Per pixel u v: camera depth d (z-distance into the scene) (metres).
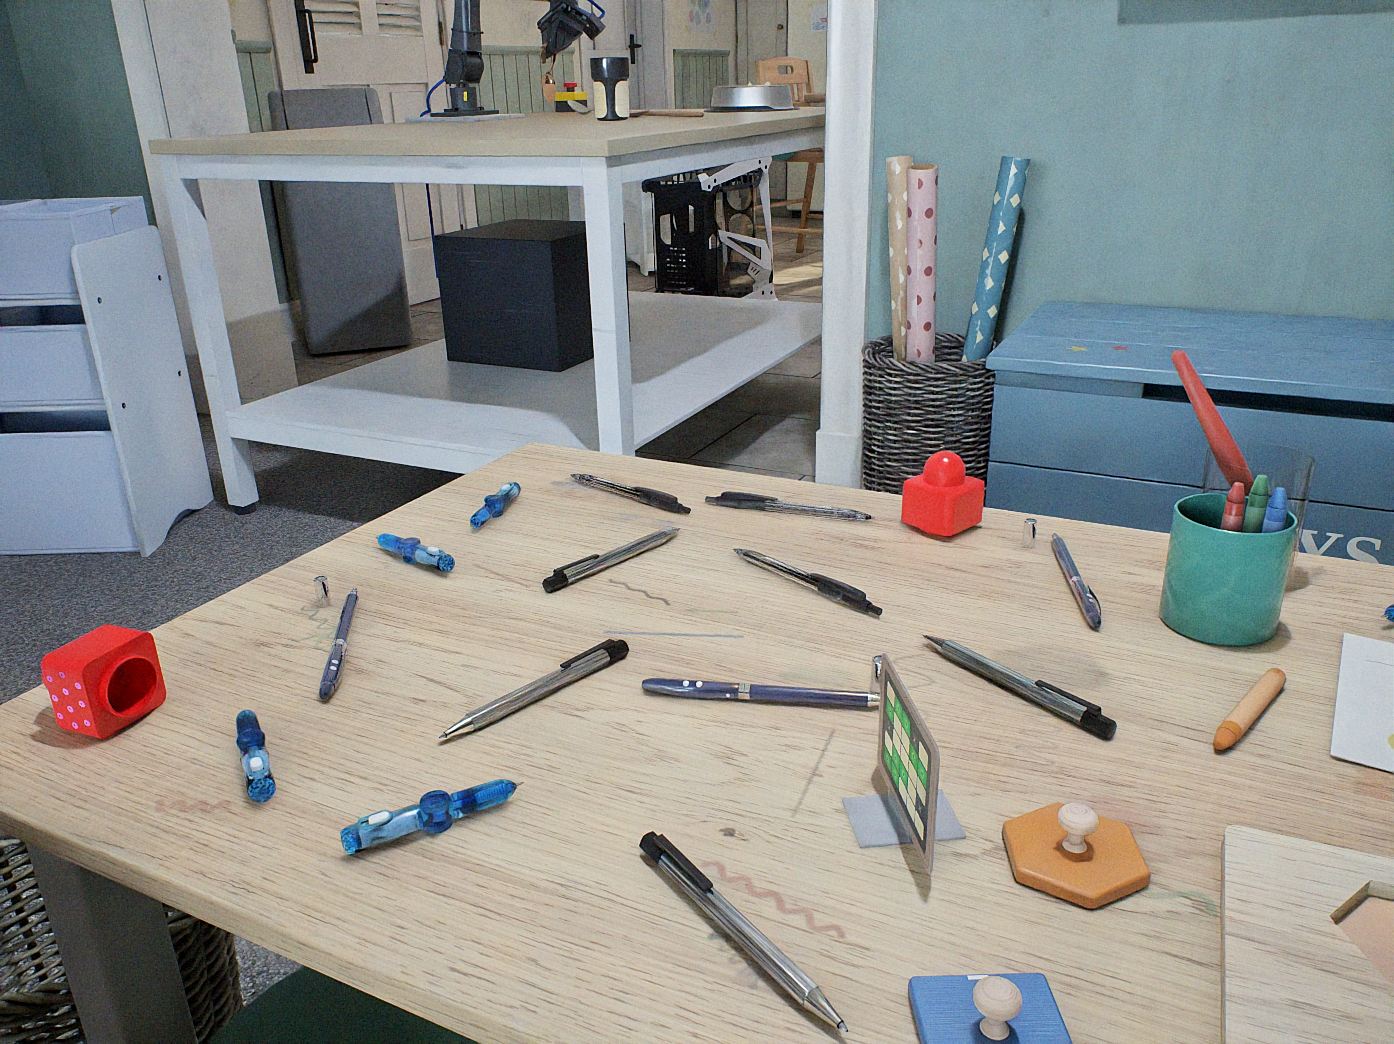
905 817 0.510
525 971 0.436
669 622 0.712
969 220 1.984
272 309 3.200
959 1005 0.404
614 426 1.840
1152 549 0.798
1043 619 0.702
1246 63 1.710
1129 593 0.733
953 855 0.493
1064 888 0.462
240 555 2.149
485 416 2.173
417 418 2.173
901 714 0.505
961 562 0.786
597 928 0.457
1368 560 1.432
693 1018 0.412
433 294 4.630
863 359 1.947
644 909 0.466
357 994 0.723
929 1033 0.393
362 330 3.724
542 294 2.433
